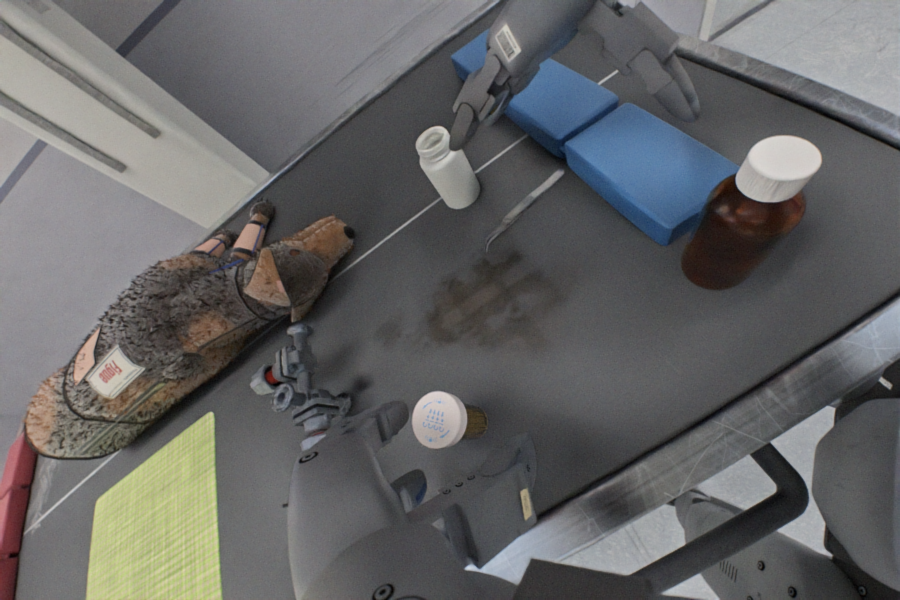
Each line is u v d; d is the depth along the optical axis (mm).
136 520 384
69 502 470
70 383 346
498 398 264
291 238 361
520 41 182
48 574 426
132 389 352
